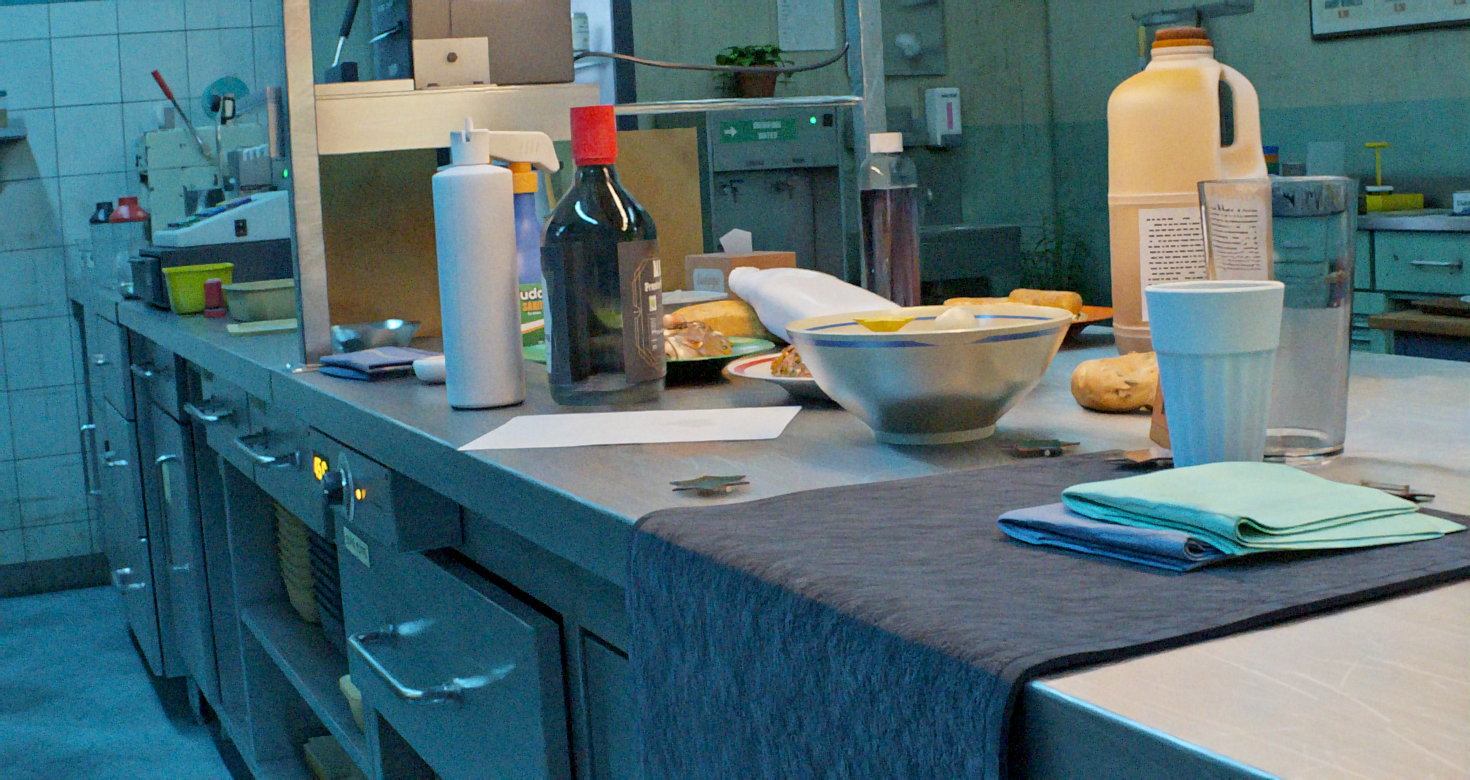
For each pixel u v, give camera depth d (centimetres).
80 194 494.8
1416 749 48.3
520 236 175.4
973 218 626.3
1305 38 514.0
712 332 154.1
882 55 202.5
